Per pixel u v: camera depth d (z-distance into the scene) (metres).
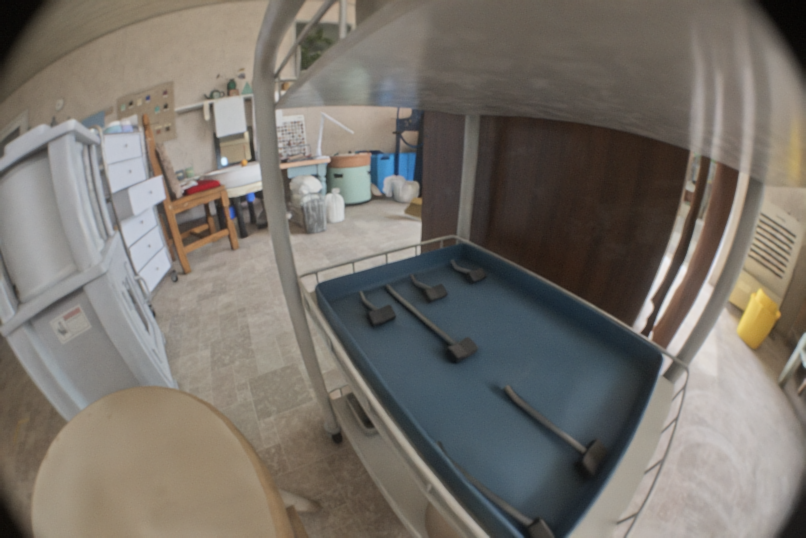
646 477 0.395
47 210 0.237
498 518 0.112
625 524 0.310
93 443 0.109
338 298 0.362
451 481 0.148
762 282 0.691
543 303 0.350
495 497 0.136
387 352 0.278
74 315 0.360
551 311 0.337
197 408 0.180
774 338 0.599
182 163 2.079
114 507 0.074
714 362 0.653
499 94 0.178
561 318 0.323
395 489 0.362
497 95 0.183
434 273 0.427
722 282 0.144
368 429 0.435
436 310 0.342
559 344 0.281
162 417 0.162
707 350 0.725
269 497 0.129
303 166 2.095
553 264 0.391
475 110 0.307
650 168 0.218
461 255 0.469
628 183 0.251
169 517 0.092
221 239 1.819
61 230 0.292
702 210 4.655
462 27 0.063
